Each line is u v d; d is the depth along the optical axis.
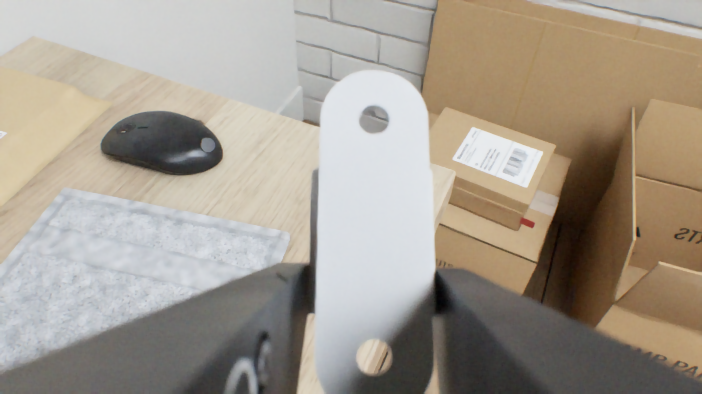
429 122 1.032
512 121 1.050
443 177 0.435
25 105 0.456
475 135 0.902
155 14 0.769
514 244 0.834
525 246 0.832
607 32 0.890
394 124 0.110
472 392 0.070
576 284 0.984
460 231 0.851
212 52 0.928
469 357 0.073
